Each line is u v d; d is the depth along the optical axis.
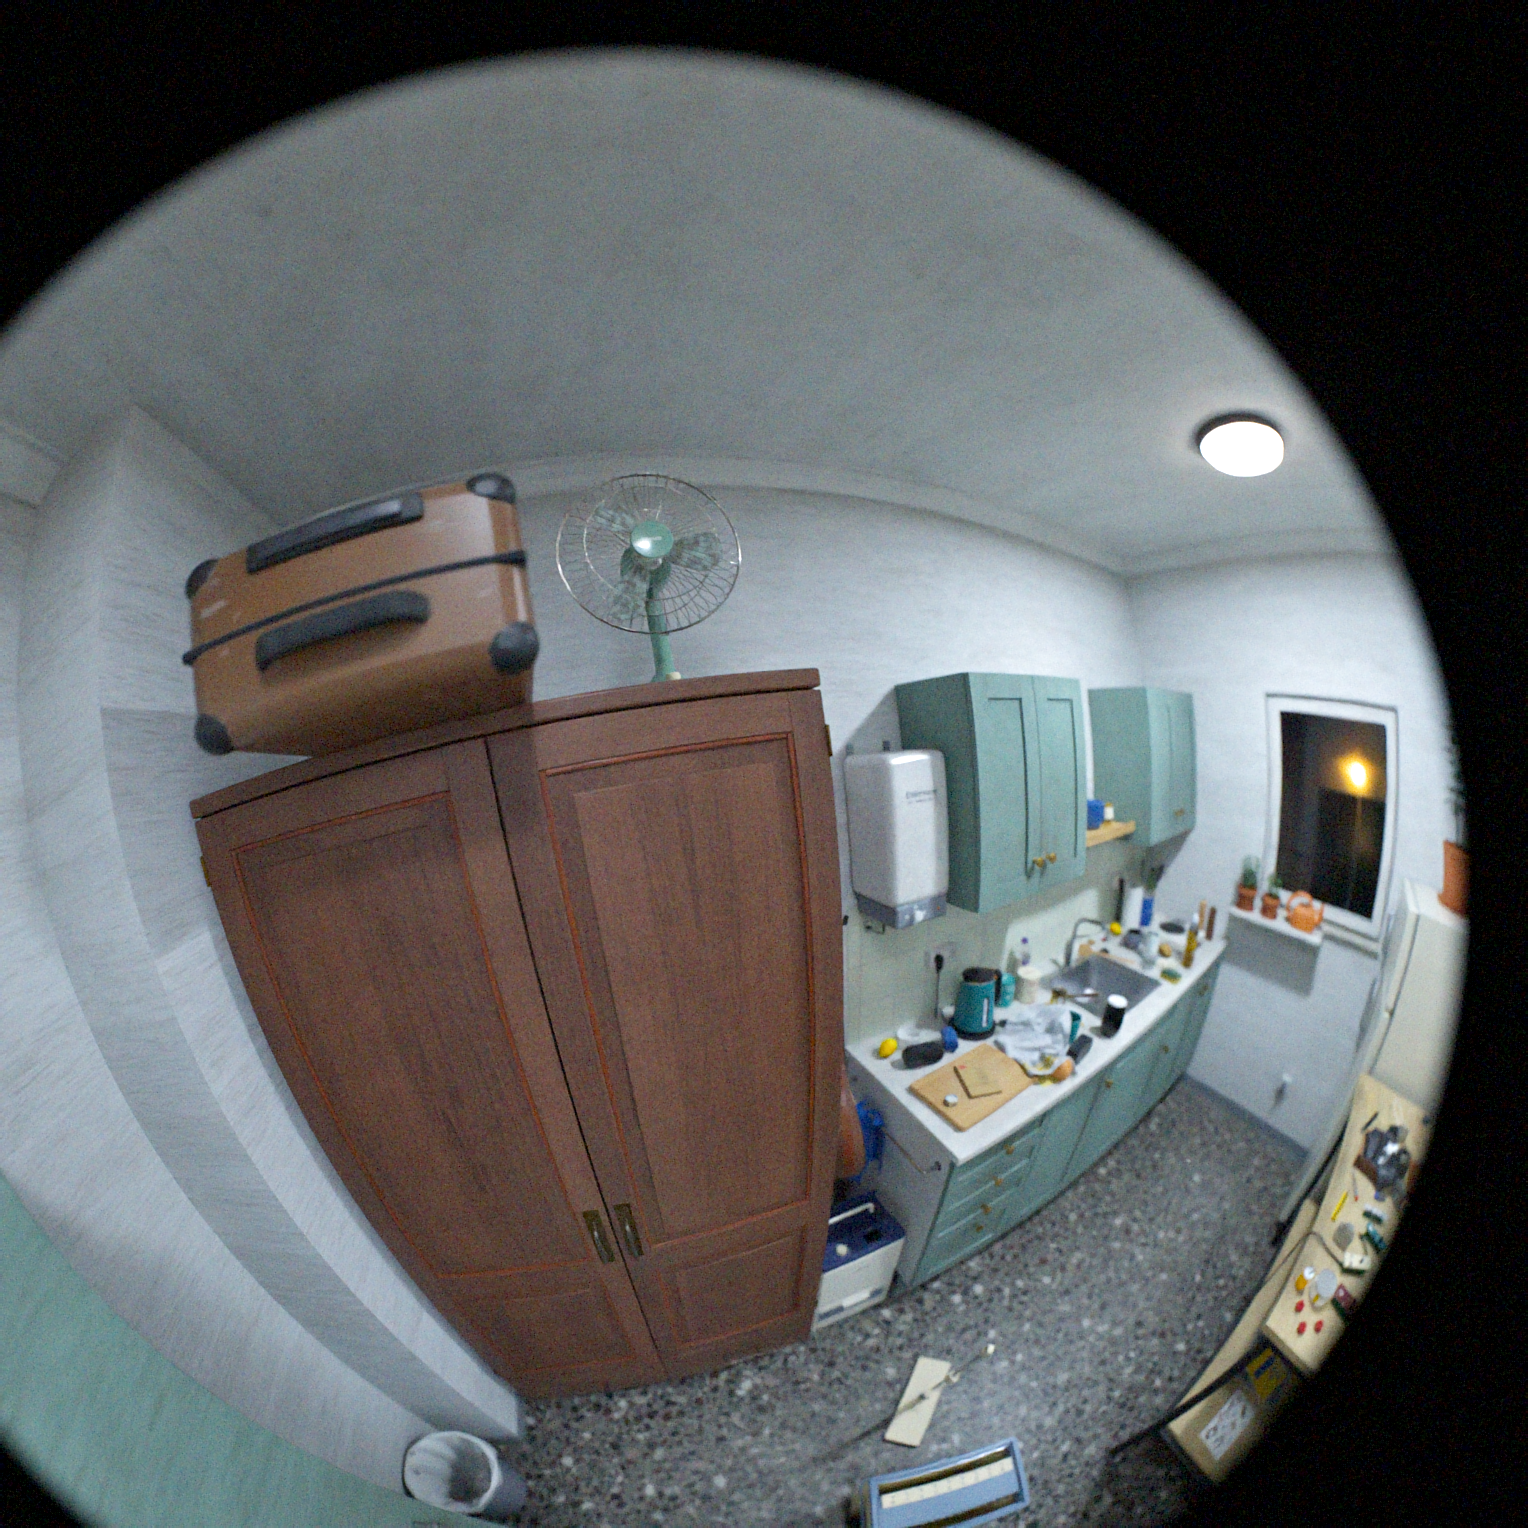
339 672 0.372
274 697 0.361
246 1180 0.569
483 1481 0.726
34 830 0.387
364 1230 0.797
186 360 0.233
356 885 0.636
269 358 0.337
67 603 0.323
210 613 0.323
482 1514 0.565
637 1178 0.835
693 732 0.660
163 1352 0.302
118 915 0.451
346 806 0.609
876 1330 1.142
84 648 0.355
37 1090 0.320
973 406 0.635
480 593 0.383
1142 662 1.447
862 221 0.193
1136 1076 1.186
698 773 0.677
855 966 1.486
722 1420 0.955
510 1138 0.766
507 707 0.614
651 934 0.719
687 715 0.654
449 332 0.446
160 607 0.486
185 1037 0.506
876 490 1.119
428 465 0.851
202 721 0.346
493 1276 0.849
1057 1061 1.048
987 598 1.275
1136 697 1.184
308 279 0.214
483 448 0.844
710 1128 0.823
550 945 0.698
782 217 0.223
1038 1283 1.018
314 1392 0.568
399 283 0.297
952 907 1.506
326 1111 0.704
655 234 0.283
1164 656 1.297
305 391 0.459
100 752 0.399
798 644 1.230
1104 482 0.744
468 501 0.358
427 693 0.422
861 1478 0.614
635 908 0.706
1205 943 1.260
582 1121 0.776
